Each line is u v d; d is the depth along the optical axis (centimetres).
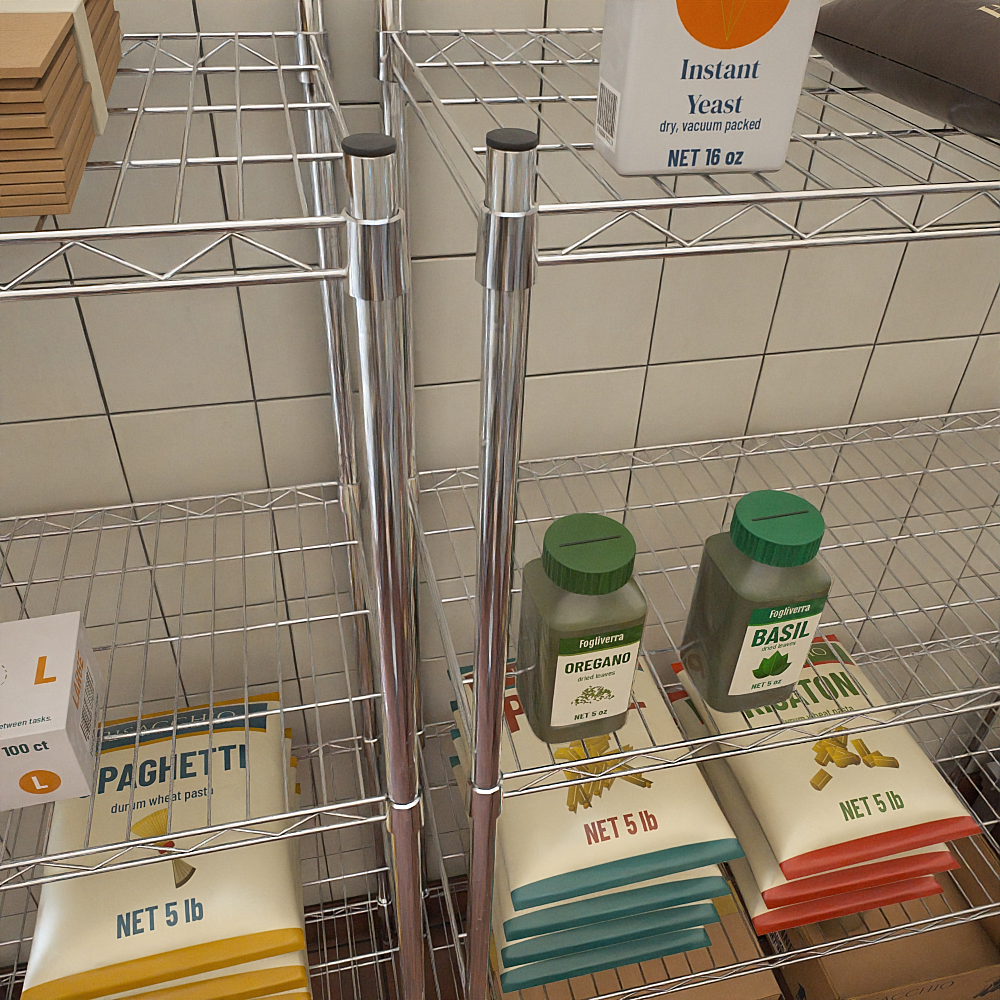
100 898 87.4
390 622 59.0
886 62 61.6
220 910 87.6
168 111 58.0
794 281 106.3
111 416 97.0
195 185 84.6
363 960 170.7
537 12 82.2
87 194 82.9
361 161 40.8
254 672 125.3
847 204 101.6
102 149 80.9
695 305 105.1
